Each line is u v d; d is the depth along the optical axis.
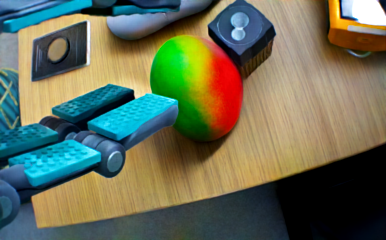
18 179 0.098
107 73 0.319
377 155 0.886
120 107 0.156
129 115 0.148
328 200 0.530
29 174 0.100
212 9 0.303
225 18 0.232
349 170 0.904
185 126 0.228
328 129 0.256
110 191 0.295
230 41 0.228
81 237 1.085
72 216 0.301
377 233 0.270
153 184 0.286
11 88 1.001
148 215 1.039
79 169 0.118
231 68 0.232
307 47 0.273
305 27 0.277
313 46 0.272
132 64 0.314
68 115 0.149
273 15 0.287
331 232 0.362
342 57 0.263
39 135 0.133
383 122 0.244
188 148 0.284
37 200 0.315
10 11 0.080
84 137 0.136
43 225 0.308
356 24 0.229
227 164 0.273
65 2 0.094
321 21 0.274
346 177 0.902
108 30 0.329
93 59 0.327
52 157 0.116
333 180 0.912
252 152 0.270
